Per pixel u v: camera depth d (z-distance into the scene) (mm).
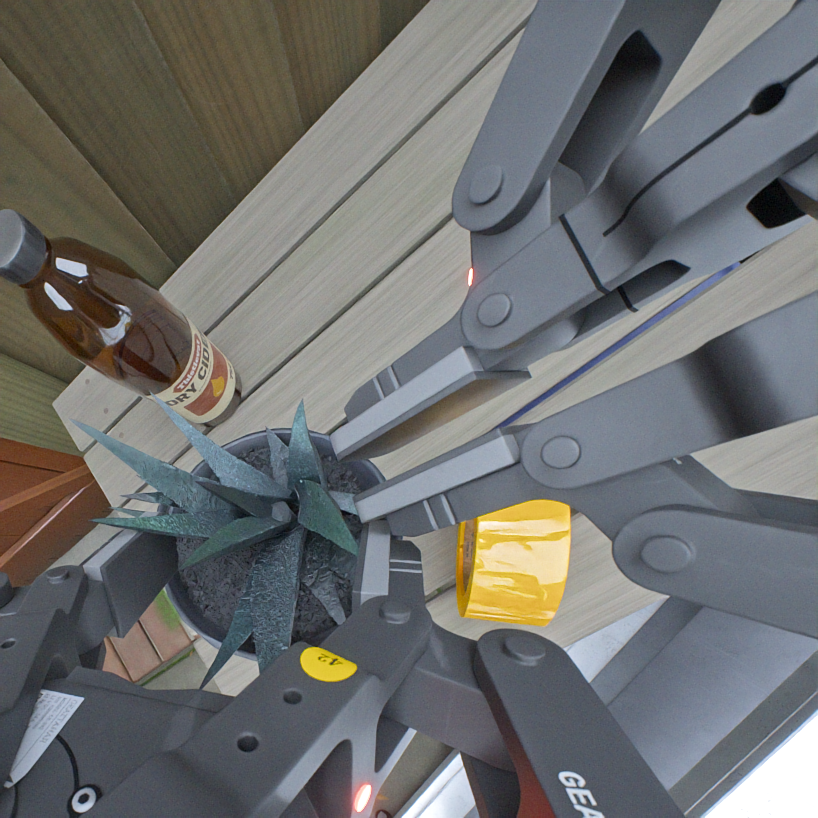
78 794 55
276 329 466
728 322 329
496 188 68
